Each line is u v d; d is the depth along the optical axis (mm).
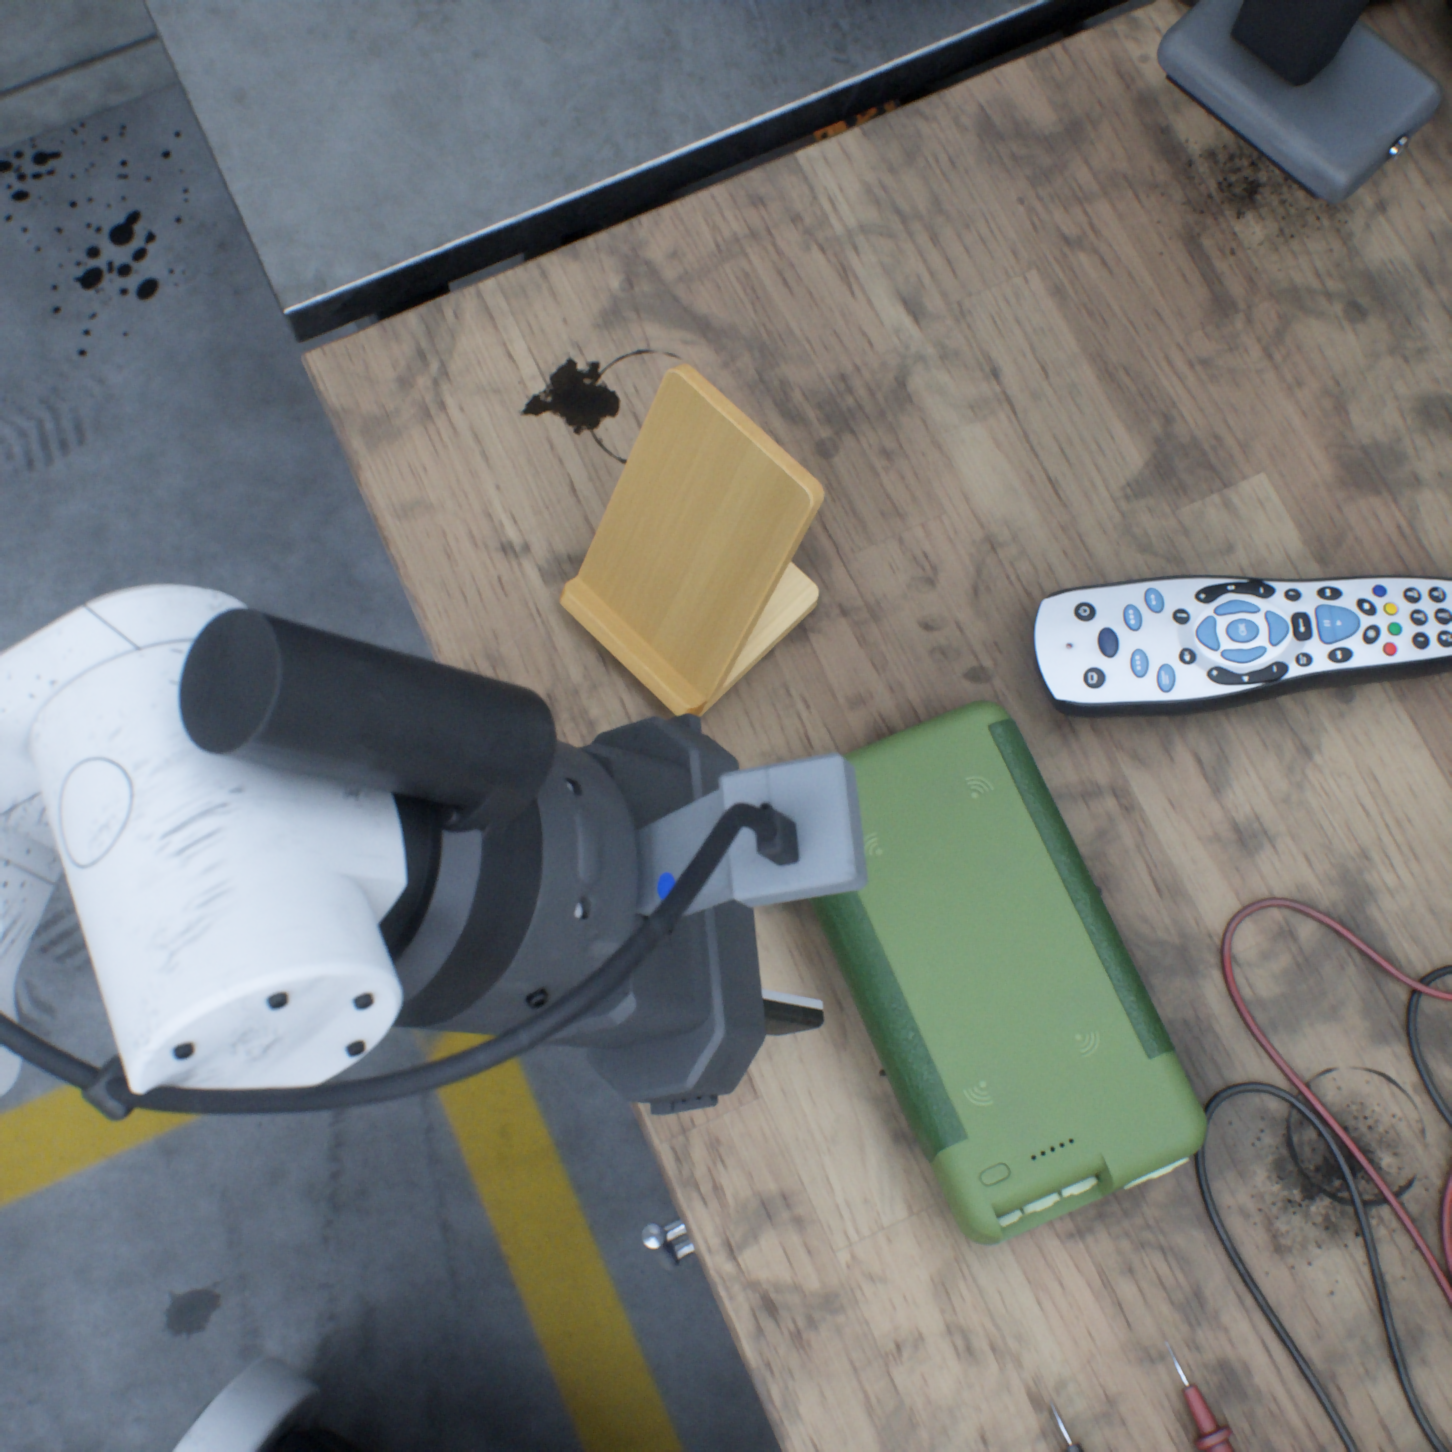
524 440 936
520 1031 449
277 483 1915
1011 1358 815
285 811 500
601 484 930
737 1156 839
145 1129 1738
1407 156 976
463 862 542
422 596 914
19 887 560
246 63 997
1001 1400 810
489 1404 1670
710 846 510
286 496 1911
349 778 503
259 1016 481
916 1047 801
